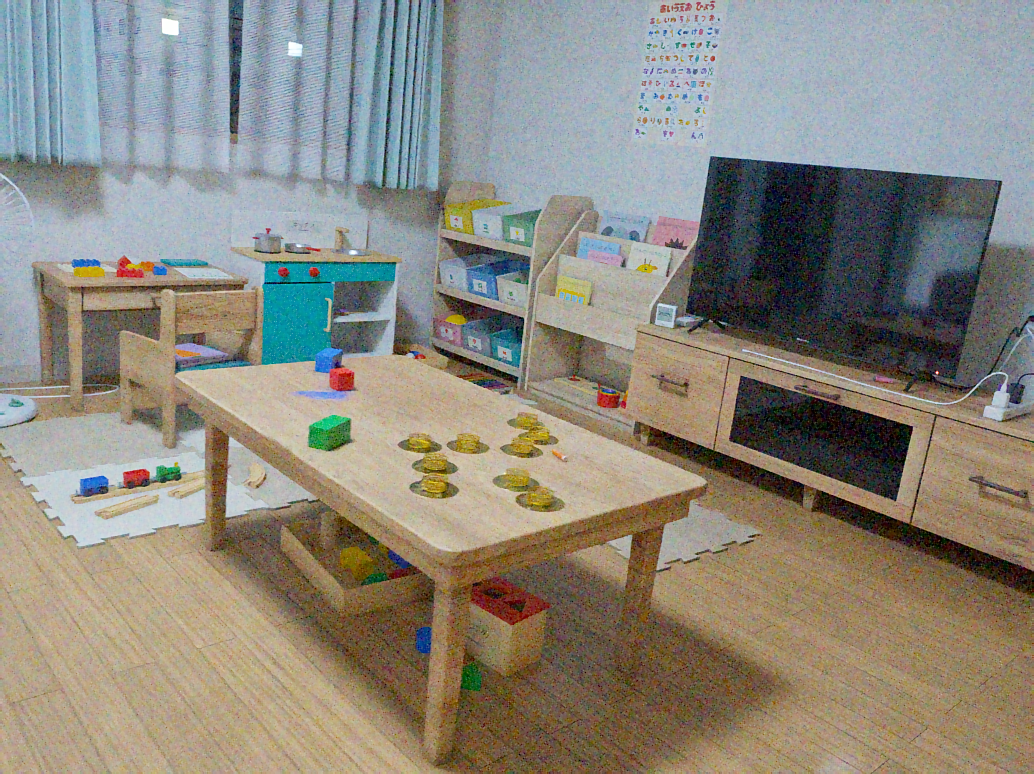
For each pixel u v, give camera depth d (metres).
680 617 1.887
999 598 2.148
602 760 1.405
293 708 1.450
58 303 2.797
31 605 1.666
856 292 2.521
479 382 3.541
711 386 2.749
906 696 1.680
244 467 2.439
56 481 2.214
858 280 2.514
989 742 1.563
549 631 1.774
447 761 1.364
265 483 2.344
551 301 3.423
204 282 2.918
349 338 3.808
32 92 2.648
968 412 2.210
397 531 1.257
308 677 1.537
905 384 2.465
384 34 3.468
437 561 1.192
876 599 2.072
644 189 3.416
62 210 2.955
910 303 2.408
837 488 2.459
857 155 2.763
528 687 1.578
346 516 1.418
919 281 2.384
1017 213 2.436
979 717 1.636
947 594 2.139
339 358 2.051
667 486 1.511
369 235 3.773
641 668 1.677
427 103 3.606
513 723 1.473
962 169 2.533
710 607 1.946
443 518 1.280
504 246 3.597
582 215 3.536
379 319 3.585
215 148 3.171
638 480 1.525
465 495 1.375
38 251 2.939
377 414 1.737
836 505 2.667
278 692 1.487
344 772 1.316
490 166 4.088
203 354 2.682
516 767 1.367
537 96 3.812
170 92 3.046
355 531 2.100
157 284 2.816
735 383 2.681
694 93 3.199
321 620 1.723
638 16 3.361
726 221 2.828
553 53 3.716
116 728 1.357
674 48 3.247
